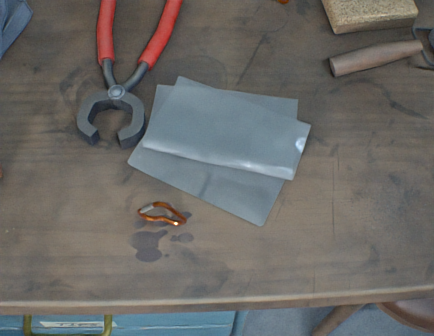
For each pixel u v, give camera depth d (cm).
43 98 66.5
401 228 59.9
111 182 61.8
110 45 68.0
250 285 57.0
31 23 71.7
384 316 117.3
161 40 68.3
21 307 56.1
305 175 62.6
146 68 67.0
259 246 58.8
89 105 63.6
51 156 63.1
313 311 117.8
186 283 57.0
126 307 56.8
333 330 116.0
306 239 59.3
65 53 69.5
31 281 56.6
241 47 70.3
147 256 58.1
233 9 73.0
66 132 64.5
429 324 78.1
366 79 68.5
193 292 56.6
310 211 60.7
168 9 70.4
